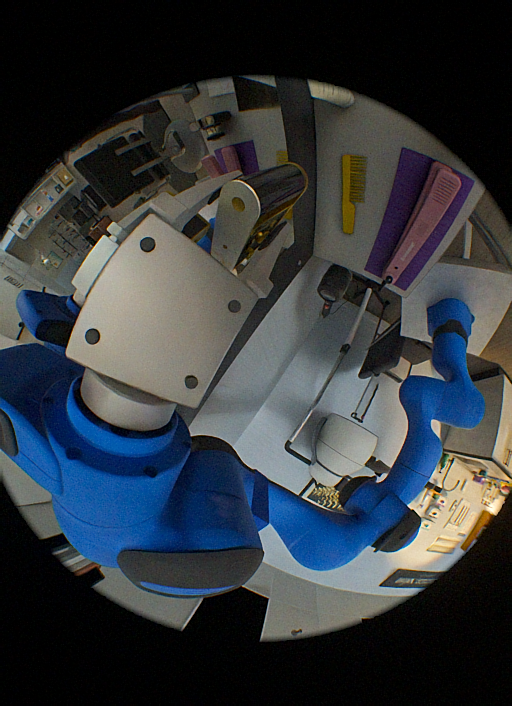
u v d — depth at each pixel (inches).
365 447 23.28
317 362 54.57
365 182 5.89
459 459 23.95
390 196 5.61
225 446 6.88
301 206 9.10
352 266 14.57
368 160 4.11
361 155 4.02
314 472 27.57
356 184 6.48
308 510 6.47
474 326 8.71
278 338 27.01
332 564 3.45
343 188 7.31
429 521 19.92
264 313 14.71
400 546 3.35
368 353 42.03
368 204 7.46
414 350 33.50
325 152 5.11
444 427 34.04
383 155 3.11
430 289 11.60
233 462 6.23
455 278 7.87
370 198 6.88
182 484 3.81
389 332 31.65
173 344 2.27
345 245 12.76
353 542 4.27
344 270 15.83
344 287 16.08
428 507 24.13
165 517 2.27
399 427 40.57
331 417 31.39
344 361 52.56
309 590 18.52
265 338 21.65
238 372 19.85
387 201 6.17
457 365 7.96
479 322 7.76
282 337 28.89
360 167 4.97
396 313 45.24
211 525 2.55
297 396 52.46
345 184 6.88
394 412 42.76
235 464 6.26
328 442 27.45
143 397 2.04
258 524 4.12
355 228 10.33
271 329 21.78
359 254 12.61
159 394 2.30
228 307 2.64
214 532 2.37
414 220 4.85
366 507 7.49
